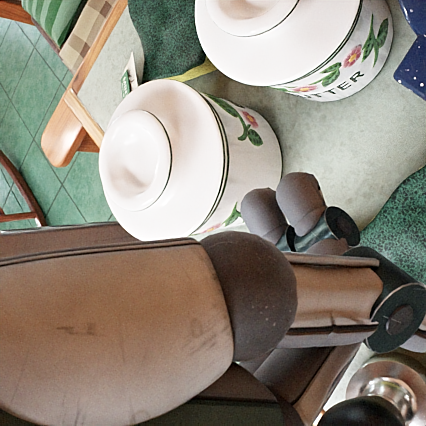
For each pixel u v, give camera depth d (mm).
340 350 101
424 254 244
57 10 1113
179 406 67
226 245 73
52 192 1975
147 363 59
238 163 271
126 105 291
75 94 460
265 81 232
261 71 232
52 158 956
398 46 270
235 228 350
